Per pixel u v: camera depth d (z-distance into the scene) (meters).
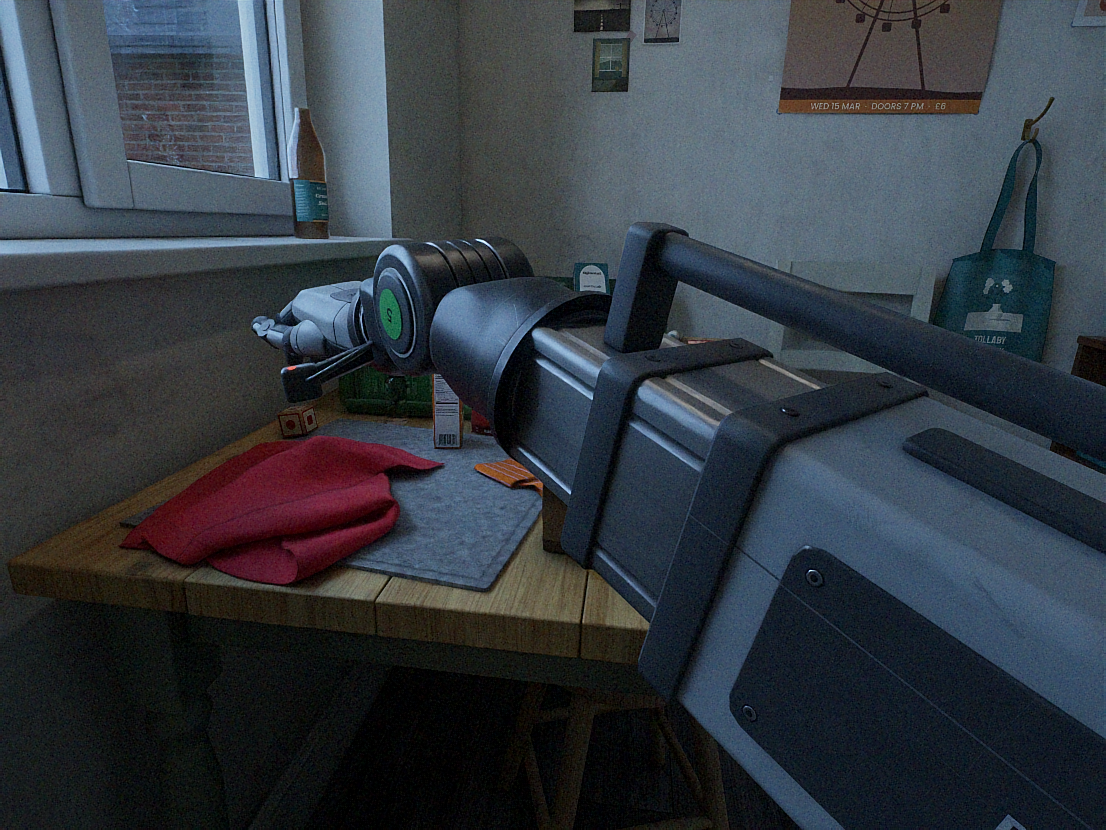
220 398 0.794
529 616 0.448
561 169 1.754
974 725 0.118
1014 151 1.601
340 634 0.552
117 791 0.668
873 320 0.161
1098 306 1.677
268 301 0.885
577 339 0.235
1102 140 1.570
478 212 1.816
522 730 1.073
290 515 0.525
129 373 0.646
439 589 0.477
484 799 1.130
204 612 0.484
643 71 1.658
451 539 0.545
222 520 0.524
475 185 1.796
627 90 1.673
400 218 1.357
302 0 1.210
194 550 0.494
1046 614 0.109
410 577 0.489
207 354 0.764
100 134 0.761
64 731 0.597
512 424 0.257
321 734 1.105
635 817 1.105
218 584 0.475
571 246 1.809
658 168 1.721
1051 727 0.108
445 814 1.098
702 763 0.881
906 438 0.158
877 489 0.135
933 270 1.628
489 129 1.748
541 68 1.688
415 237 1.458
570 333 0.238
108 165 0.776
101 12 0.751
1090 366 1.677
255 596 0.473
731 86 1.642
